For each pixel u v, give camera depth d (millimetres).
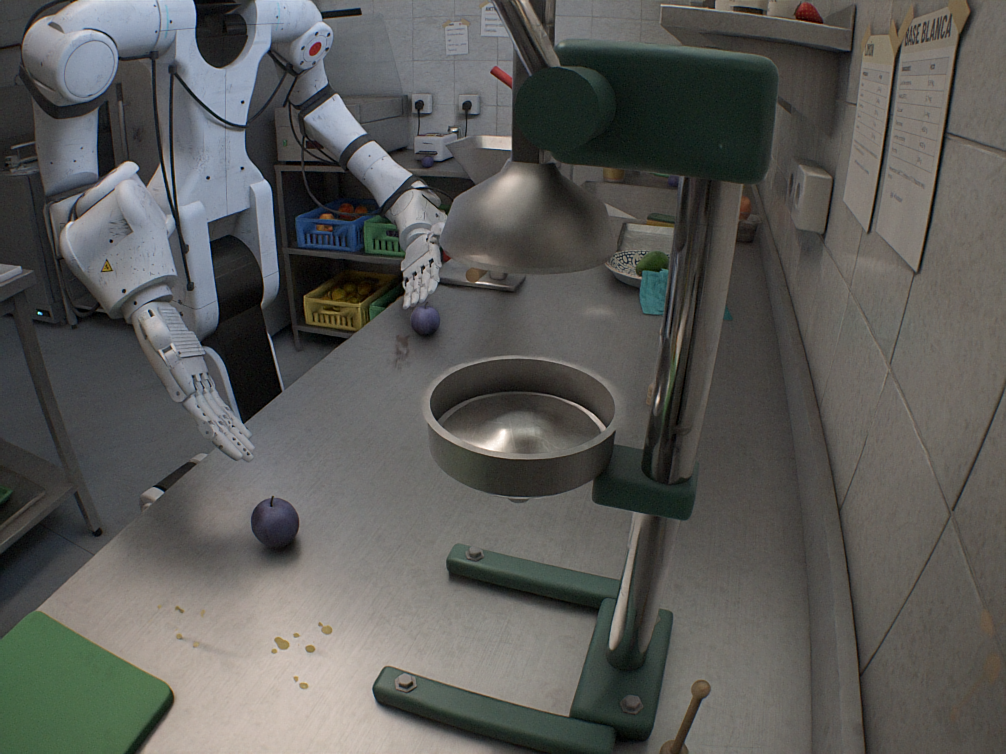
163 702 409
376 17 2379
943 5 378
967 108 340
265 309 2829
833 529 532
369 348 988
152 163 2554
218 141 872
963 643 259
